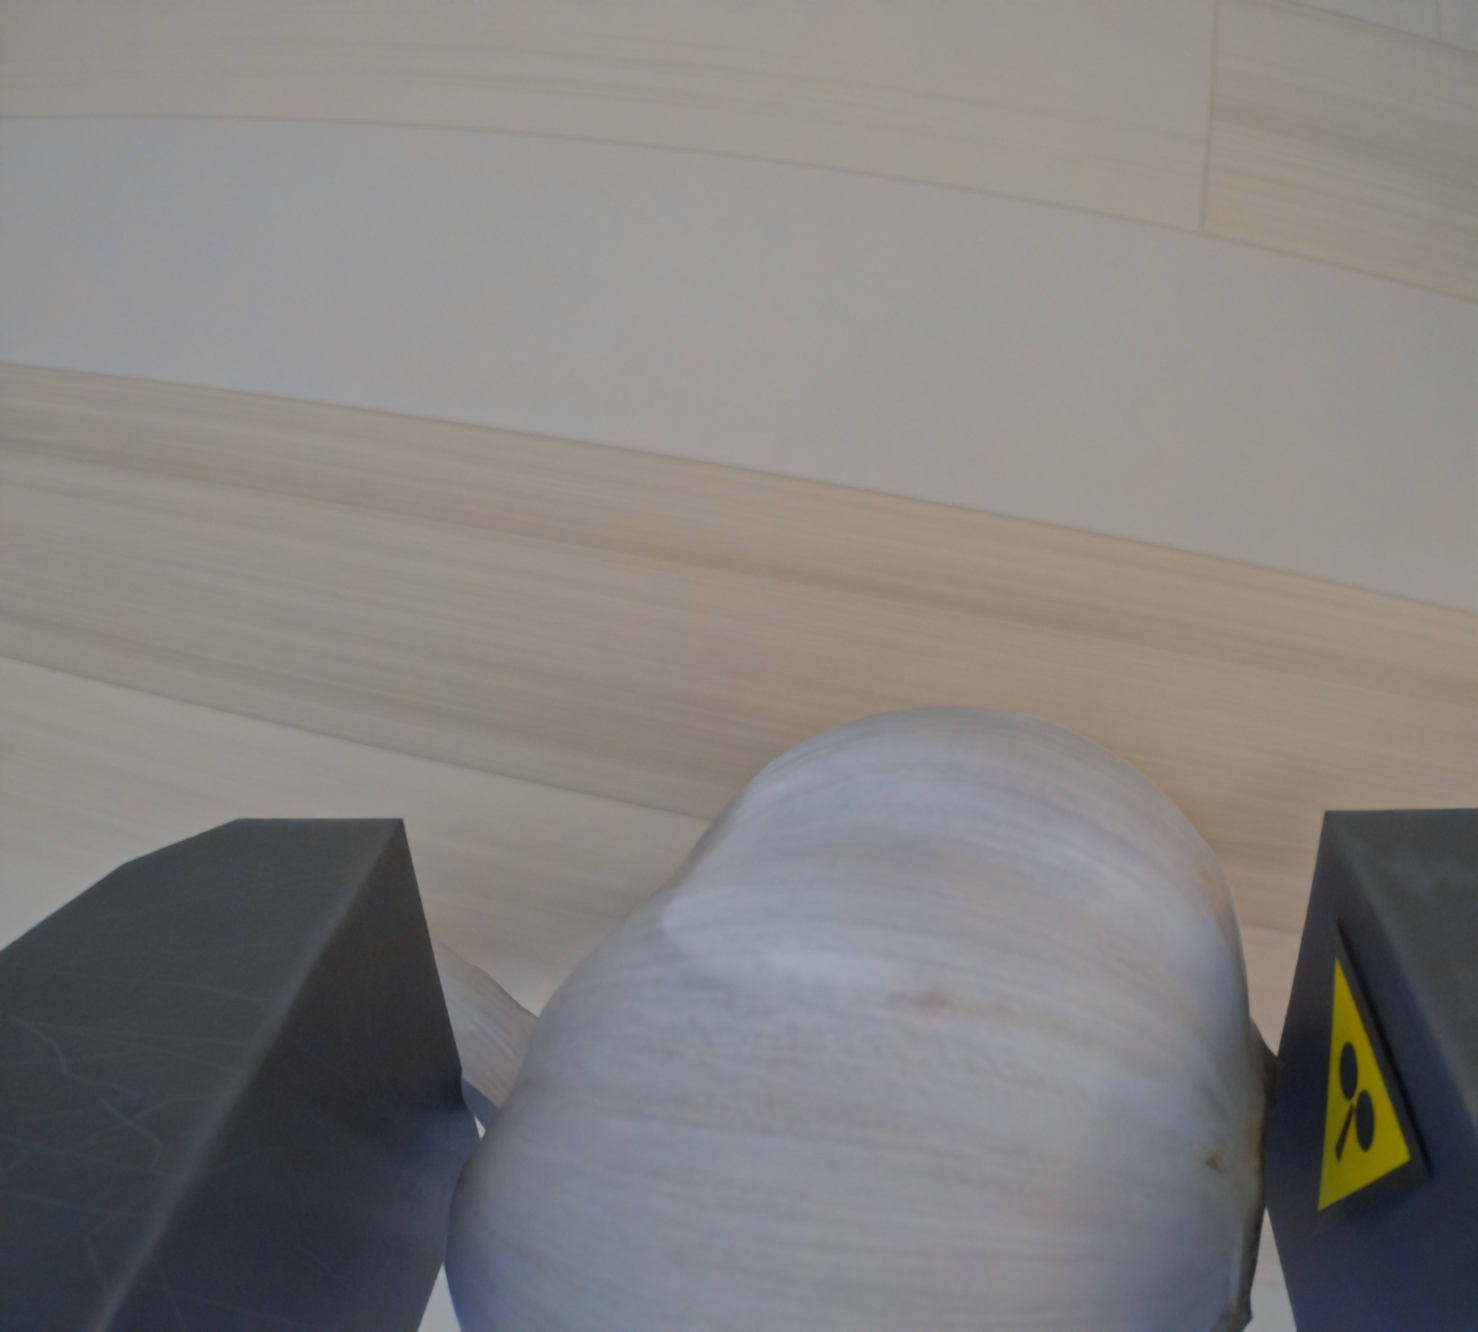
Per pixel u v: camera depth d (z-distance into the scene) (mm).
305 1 120
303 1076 54
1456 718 98
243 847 66
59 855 110
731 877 58
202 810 109
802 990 52
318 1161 55
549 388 110
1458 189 104
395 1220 63
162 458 114
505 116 115
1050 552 104
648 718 105
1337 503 102
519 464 110
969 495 105
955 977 52
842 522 106
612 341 110
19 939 59
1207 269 106
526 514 109
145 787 110
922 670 104
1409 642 99
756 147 112
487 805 106
